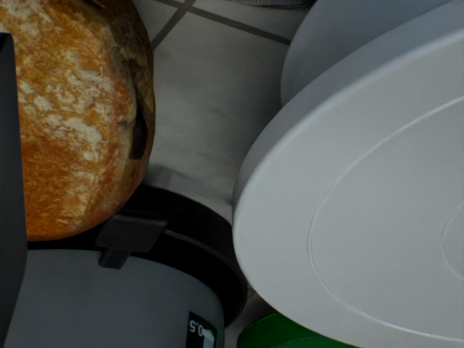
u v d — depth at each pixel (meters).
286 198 0.374
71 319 0.488
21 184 0.115
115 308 0.495
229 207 0.541
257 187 0.367
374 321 0.467
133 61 0.354
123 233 0.473
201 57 0.436
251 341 0.606
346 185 0.368
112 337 0.490
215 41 0.428
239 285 0.566
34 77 0.349
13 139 0.109
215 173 0.513
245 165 0.372
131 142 0.353
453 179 0.367
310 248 0.405
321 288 0.438
